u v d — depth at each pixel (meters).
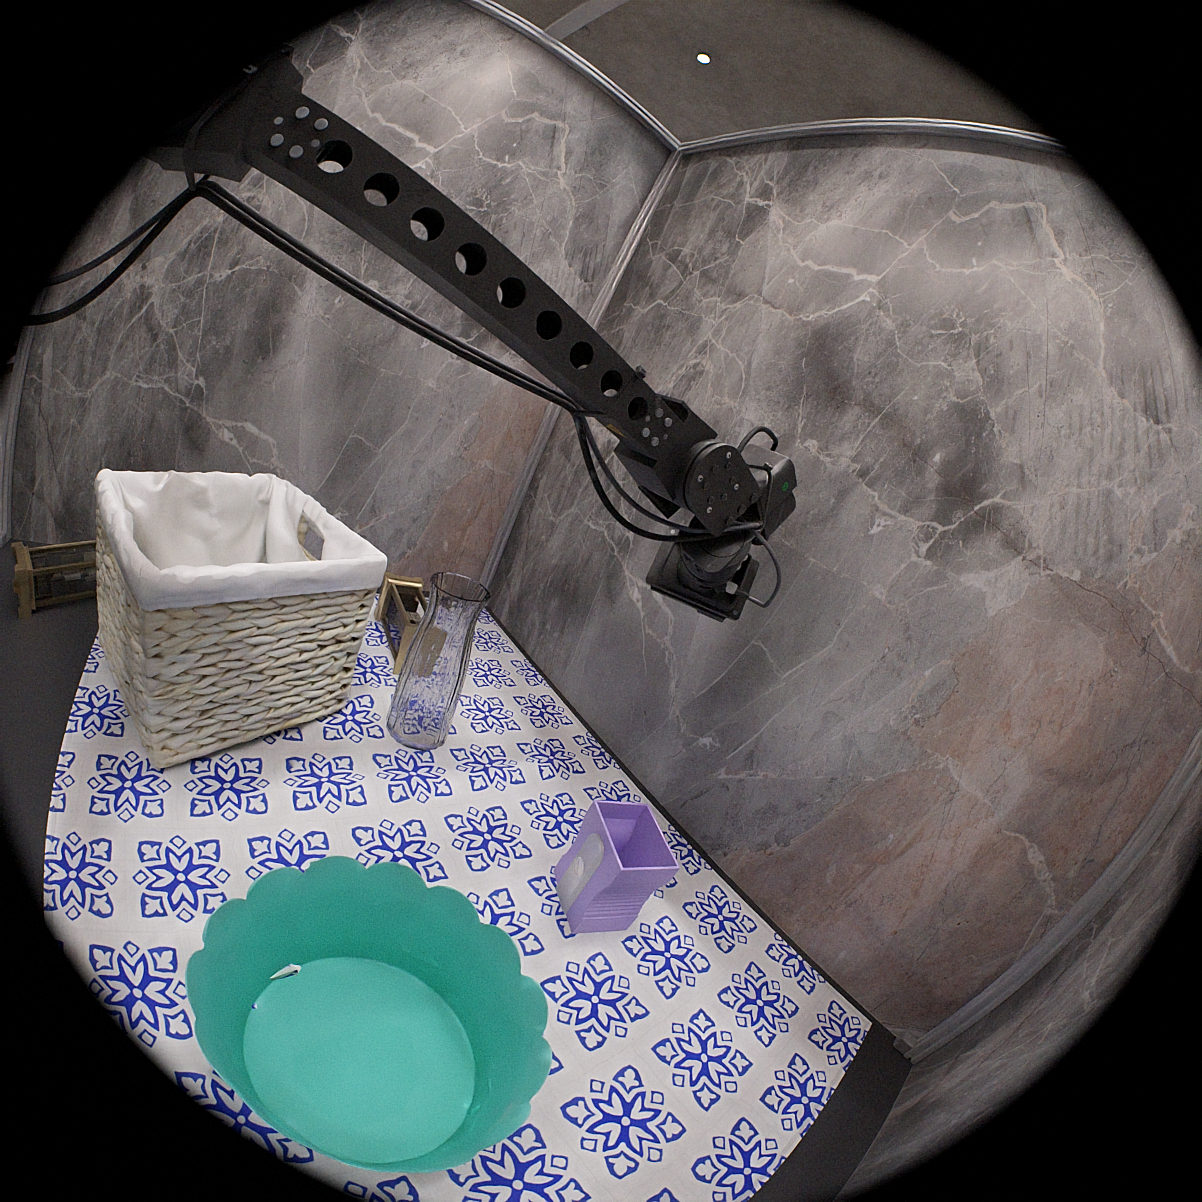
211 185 0.123
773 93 1.864
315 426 0.651
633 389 0.274
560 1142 0.197
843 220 0.486
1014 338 0.347
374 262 0.571
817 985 0.402
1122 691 0.268
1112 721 0.272
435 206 0.162
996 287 0.354
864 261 0.469
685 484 0.328
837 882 0.441
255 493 0.500
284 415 0.611
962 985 0.314
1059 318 0.306
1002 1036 0.215
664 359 0.704
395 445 0.750
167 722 0.303
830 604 0.494
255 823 0.331
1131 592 0.269
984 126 0.299
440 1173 0.148
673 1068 0.280
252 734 0.395
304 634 0.414
